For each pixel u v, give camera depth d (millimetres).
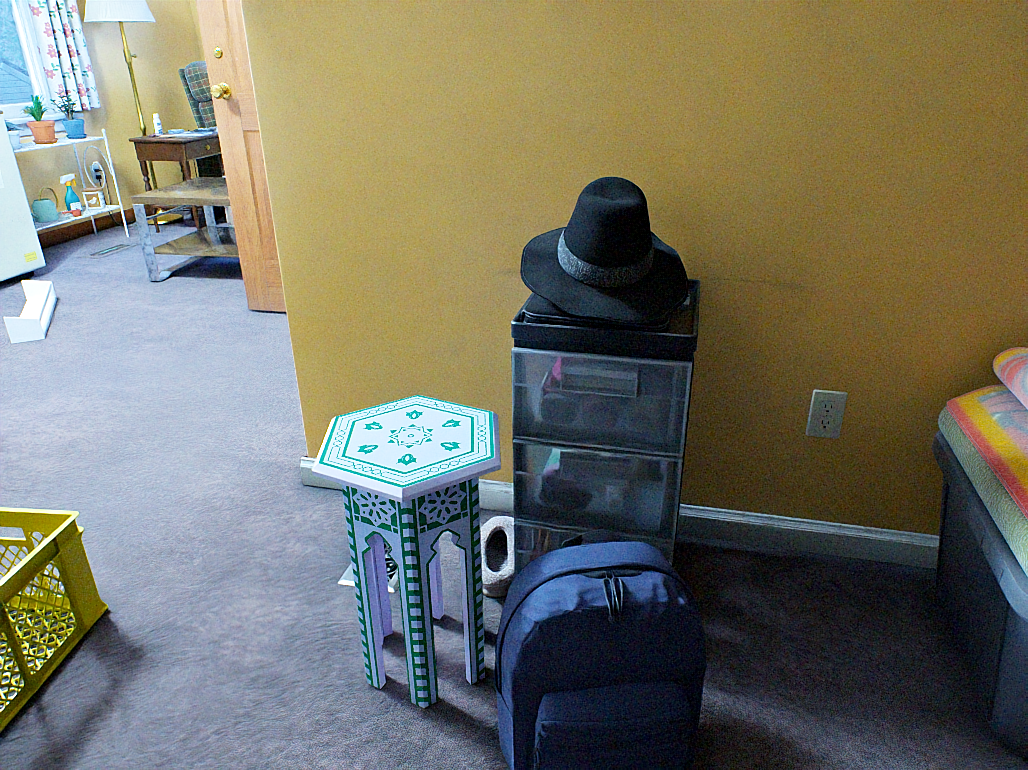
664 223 1528
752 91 1389
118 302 3528
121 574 1698
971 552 1354
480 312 1712
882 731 1291
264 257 3247
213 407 2484
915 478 1627
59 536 1441
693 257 1543
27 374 2754
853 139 1382
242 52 2887
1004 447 1274
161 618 1565
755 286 1537
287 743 1281
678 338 1229
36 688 1379
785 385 1610
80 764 1247
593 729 1069
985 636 1289
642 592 1067
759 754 1252
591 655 1067
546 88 1474
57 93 4409
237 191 3137
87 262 4199
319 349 1861
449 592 1631
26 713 1344
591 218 1229
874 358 1540
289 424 2367
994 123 1318
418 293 1730
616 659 1074
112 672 1431
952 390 1529
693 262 1547
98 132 4854
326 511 1920
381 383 1859
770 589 1629
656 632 1064
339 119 1602
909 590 1622
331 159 1644
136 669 1437
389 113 1570
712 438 1704
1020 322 1444
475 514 1245
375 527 1213
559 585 1080
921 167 1374
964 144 1342
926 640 1486
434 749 1267
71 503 1966
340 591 1637
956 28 1274
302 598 1618
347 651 1475
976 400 1427
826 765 1231
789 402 1624
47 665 1420
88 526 1871
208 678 1415
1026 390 1291
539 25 1429
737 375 1627
